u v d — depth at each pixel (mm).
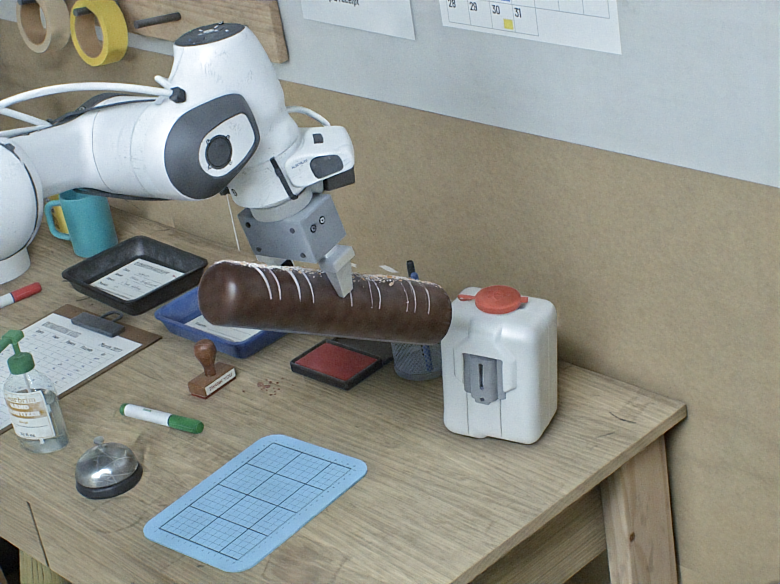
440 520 1791
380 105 2114
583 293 1980
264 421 2045
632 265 1895
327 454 1944
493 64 1922
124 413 2104
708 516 1989
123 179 1486
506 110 1940
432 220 2139
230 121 1457
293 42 2195
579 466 1843
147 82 2519
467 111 1993
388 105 2101
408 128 2091
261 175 1531
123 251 2539
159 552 1822
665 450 1995
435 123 2047
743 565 1981
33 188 1305
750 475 1902
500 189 2010
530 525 1765
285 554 1780
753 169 1698
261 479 1917
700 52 1682
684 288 1848
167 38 2384
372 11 2039
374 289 1662
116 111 1490
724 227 1762
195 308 2342
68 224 2577
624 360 1978
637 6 1718
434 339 1731
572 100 1850
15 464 2047
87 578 2044
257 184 1537
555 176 1926
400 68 2052
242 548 1797
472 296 1859
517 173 1973
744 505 1933
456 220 2101
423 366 2101
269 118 1513
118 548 1846
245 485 1911
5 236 1287
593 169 1873
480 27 1906
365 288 1654
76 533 2005
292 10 2165
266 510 1857
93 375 2223
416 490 1852
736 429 1886
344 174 1632
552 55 1843
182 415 2092
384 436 1967
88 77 2648
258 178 1533
